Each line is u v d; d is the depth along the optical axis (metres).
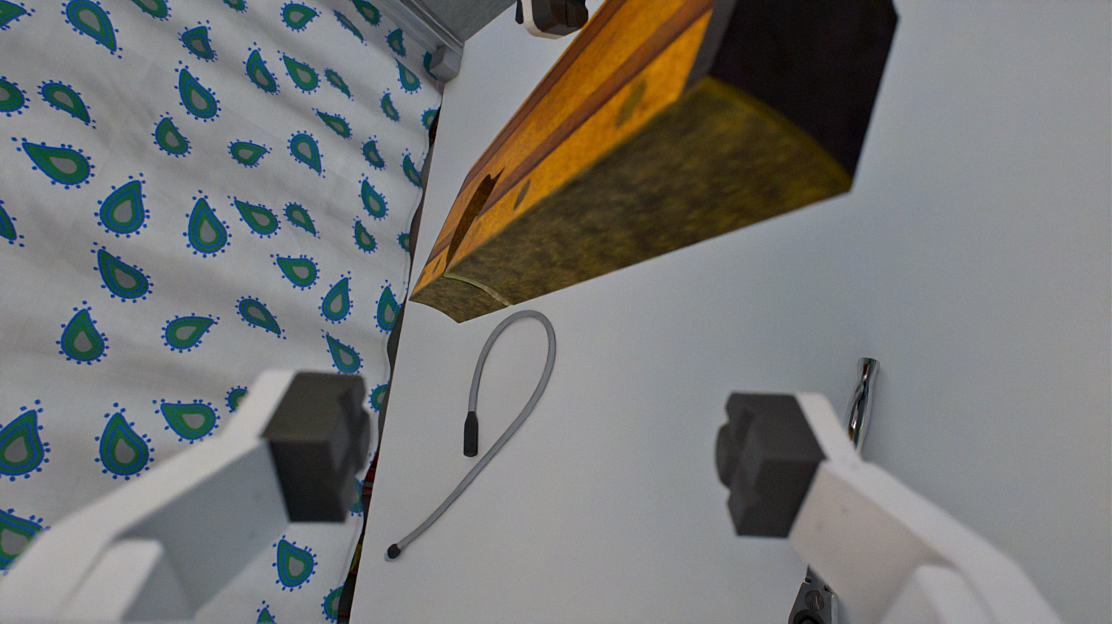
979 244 0.390
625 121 0.101
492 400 0.644
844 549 0.084
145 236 0.623
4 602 0.058
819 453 0.085
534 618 0.506
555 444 0.563
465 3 3.120
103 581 0.060
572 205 0.127
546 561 0.520
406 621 0.604
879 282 0.423
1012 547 0.324
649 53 0.106
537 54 0.857
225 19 0.748
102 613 0.058
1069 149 0.377
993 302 0.373
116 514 0.067
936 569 0.069
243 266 0.692
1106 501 0.307
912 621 0.068
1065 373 0.337
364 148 0.875
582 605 0.481
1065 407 0.331
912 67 0.468
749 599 0.401
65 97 0.589
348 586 1.044
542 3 0.199
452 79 1.013
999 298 0.371
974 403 0.360
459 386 0.690
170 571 0.066
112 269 0.584
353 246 0.802
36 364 0.517
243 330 0.662
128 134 0.623
